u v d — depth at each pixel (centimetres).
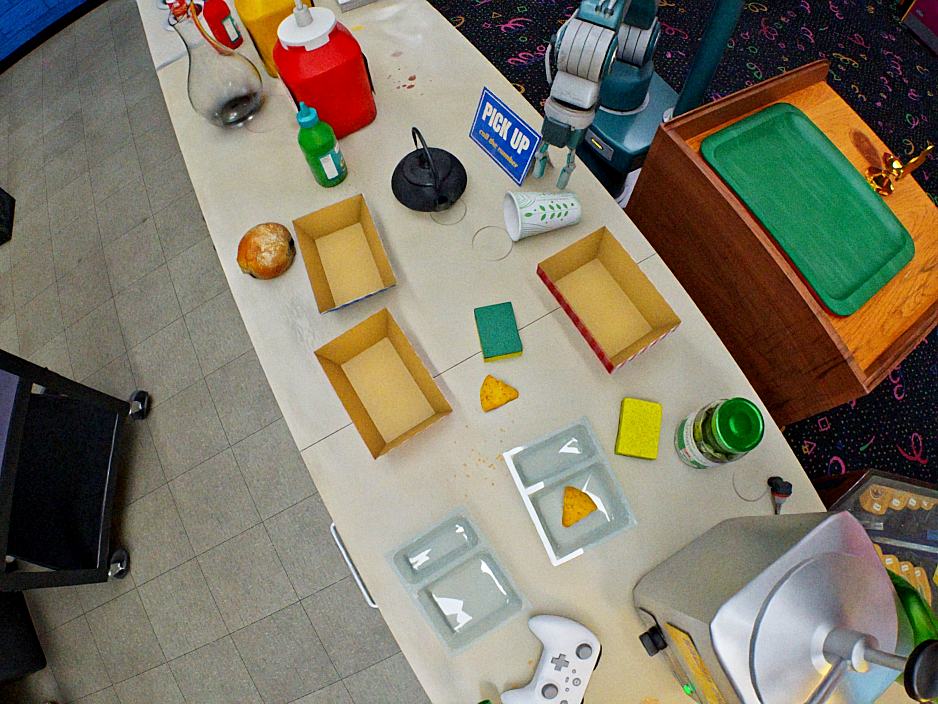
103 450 160.1
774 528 48.0
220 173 91.1
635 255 79.3
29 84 266.1
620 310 73.6
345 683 150.1
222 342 190.2
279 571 162.9
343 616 157.2
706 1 236.2
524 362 75.3
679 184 82.9
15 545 151.1
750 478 67.4
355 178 87.7
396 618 65.6
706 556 54.6
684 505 67.2
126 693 150.7
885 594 36.4
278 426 178.5
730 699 39.1
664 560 65.2
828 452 159.9
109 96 246.5
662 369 73.4
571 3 238.0
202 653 155.1
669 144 79.3
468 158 87.3
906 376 164.9
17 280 211.3
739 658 37.5
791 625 36.7
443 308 78.8
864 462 157.1
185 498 172.6
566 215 77.0
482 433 72.6
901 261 71.9
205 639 156.6
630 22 87.4
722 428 56.9
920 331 64.3
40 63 273.0
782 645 36.3
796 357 75.3
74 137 239.0
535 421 72.6
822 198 78.5
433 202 79.7
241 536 167.3
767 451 68.3
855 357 70.2
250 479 173.3
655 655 61.2
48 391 181.5
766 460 67.9
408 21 100.9
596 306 74.0
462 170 81.1
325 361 74.1
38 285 208.6
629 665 61.2
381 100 93.4
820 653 35.0
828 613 36.3
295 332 79.5
